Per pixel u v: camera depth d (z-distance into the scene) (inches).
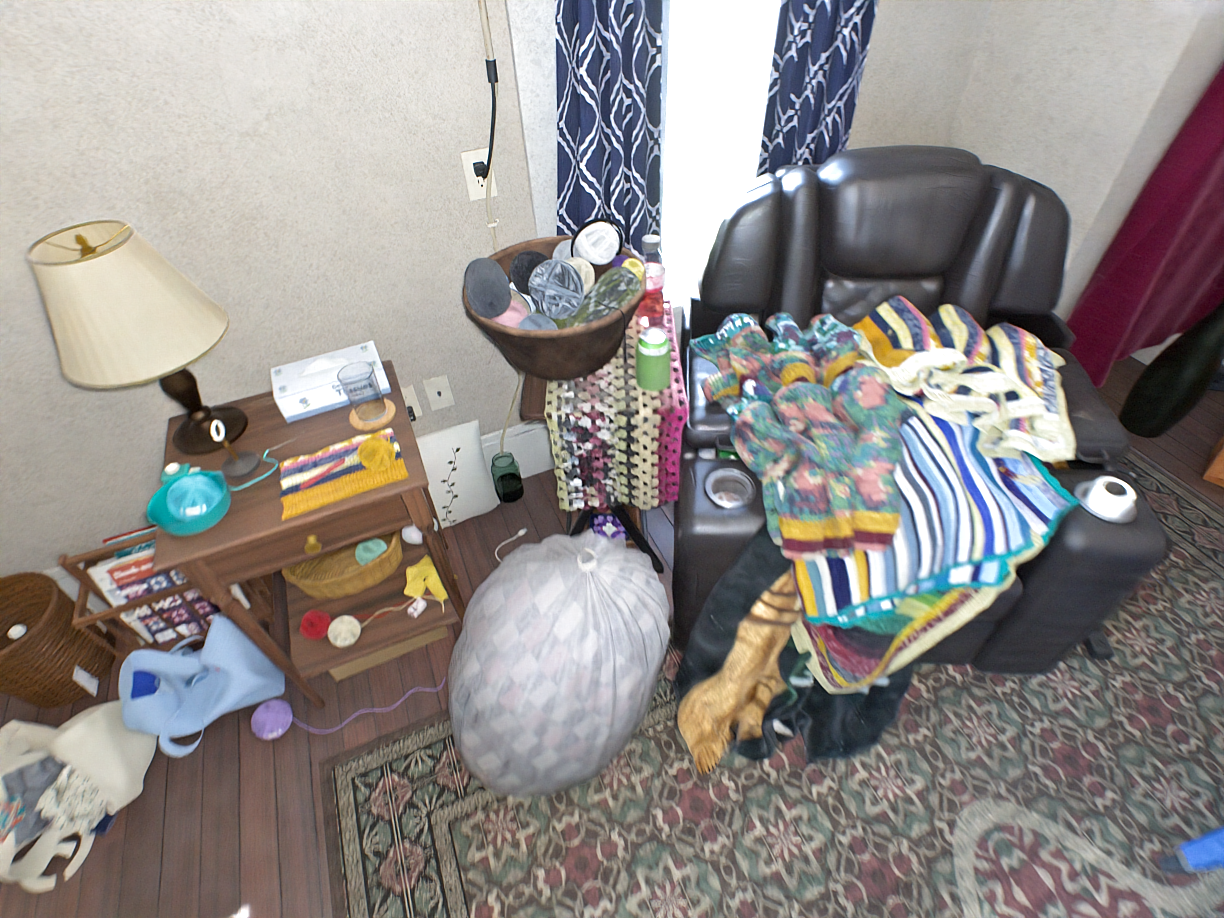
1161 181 63.90
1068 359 59.80
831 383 55.98
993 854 54.67
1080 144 65.77
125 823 58.53
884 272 59.13
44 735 58.70
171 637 68.26
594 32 50.99
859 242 57.13
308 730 64.06
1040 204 56.15
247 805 59.30
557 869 54.80
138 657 61.35
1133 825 55.91
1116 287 74.40
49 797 53.43
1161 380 83.80
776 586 51.95
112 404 59.16
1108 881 53.08
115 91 45.03
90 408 58.58
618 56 52.35
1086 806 57.06
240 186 51.93
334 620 62.54
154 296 42.94
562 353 51.09
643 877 54.21
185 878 55.32
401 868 55.18
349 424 54.31
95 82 44.30
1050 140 68.41
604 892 53.54
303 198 54.40
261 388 64.14
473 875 54.66
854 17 57.99
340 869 55.26
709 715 61.02
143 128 47.00
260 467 50.96
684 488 54.17
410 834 57.01
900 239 56.55
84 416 58.83
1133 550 48.56
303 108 50.21
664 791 58.92
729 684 59.00
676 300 77.87
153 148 48.01
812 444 47.88
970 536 49.33
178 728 60.92
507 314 52.85
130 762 59.17
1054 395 54.33
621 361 58.33
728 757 60.87
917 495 49.31
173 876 55.46
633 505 62.48
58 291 40.37
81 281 40.22
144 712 58.89
